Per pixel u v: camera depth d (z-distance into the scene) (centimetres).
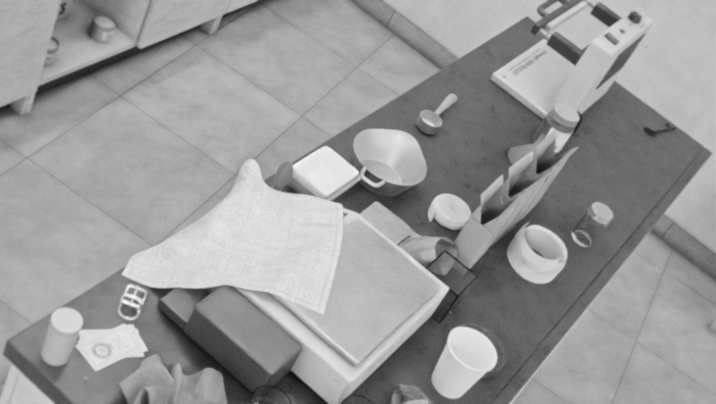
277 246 185.4
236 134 362.1
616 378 351.4
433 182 227.0
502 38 282.3
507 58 275.9
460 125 246.0
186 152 346.1
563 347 351.8
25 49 304.2
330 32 428.7
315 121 384.2
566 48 251.8
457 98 253.5
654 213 252.2
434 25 436.6
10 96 313.3
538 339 205.5
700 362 374.4
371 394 179.6
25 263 290.0
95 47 345.6
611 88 286.6
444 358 182.6
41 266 291.4
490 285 211.0
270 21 417.4
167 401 158.5
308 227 191.5
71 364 160.7
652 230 418.8
